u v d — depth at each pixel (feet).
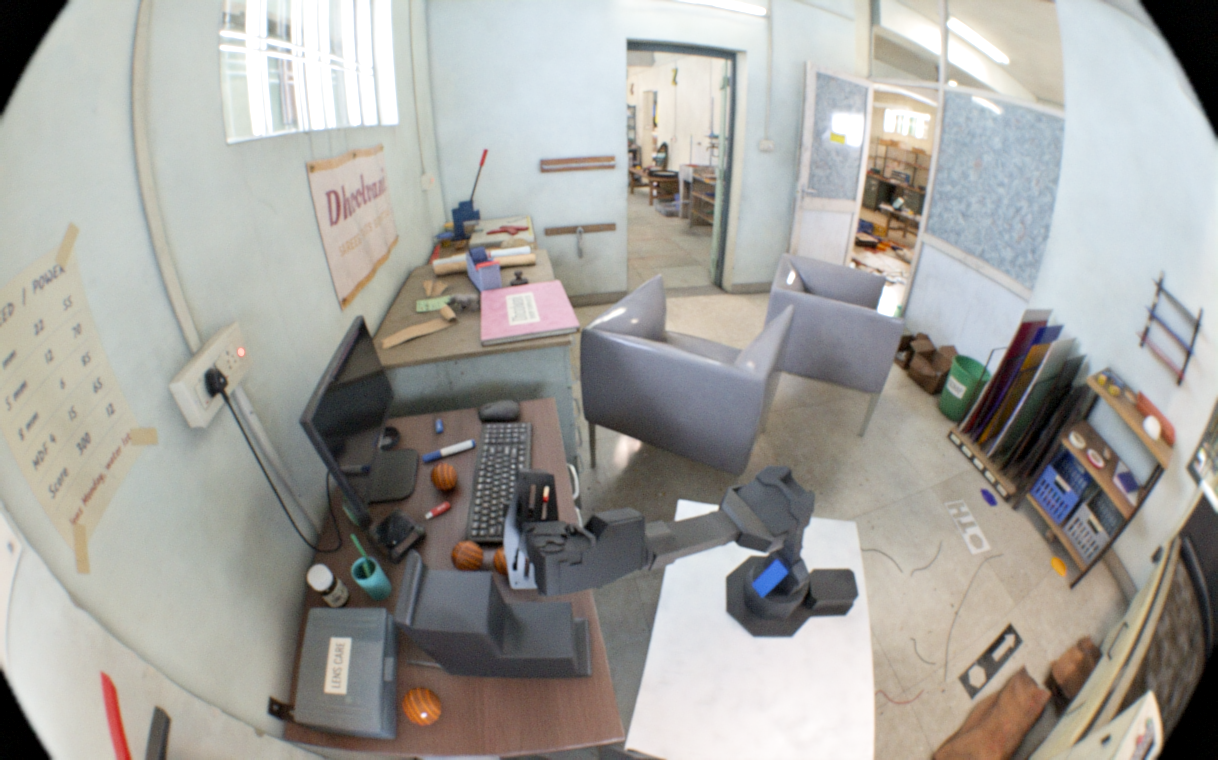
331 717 1.377
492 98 7.809
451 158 8.415
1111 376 3.233
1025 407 5.050
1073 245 4.026
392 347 3.994
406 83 5.495
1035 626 3.213
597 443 6.957
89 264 0.708
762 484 1.802
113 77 0.460
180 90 1.001
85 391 0.731
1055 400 4.594
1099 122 2.324
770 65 8.144
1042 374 4.559
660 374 4.790
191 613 1.120
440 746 1.515
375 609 1.928
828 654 2.239
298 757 1.184
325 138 2.960
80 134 0.415
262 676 1.453
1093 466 3.373
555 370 4.174
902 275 14.369
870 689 1.964
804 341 6.381
